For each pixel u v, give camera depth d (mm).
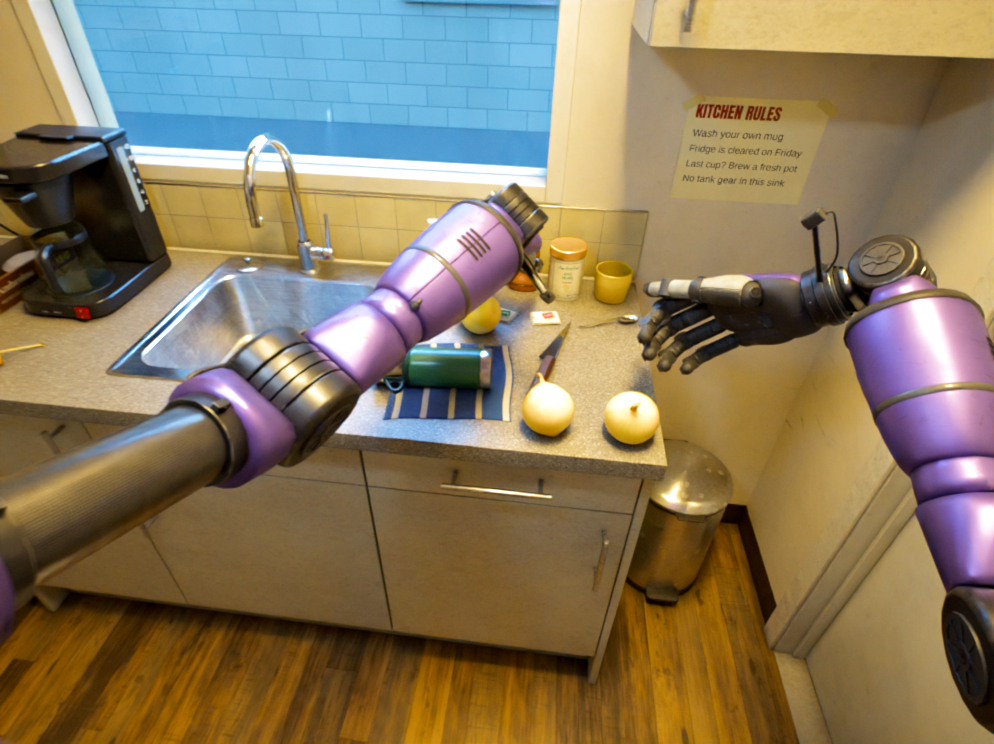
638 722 1419
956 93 1030
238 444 480
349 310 664
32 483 352
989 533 520
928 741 1067
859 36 799
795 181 1216
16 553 321
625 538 1102
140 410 997
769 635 1573
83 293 1231
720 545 1838
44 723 1397
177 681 1480
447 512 1121
